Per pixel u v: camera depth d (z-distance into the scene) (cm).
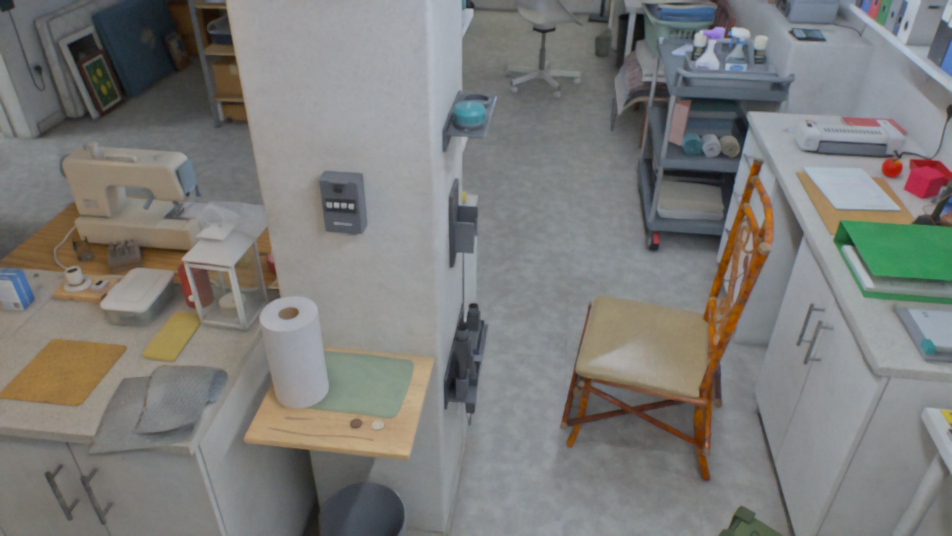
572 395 248.3
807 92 331.3
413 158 146.0
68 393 156.7
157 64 561.7
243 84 141.6
